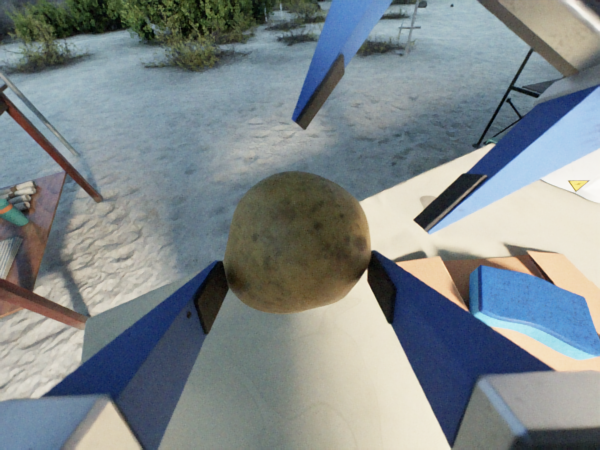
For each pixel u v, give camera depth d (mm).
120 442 51
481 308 239
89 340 271
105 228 1413
